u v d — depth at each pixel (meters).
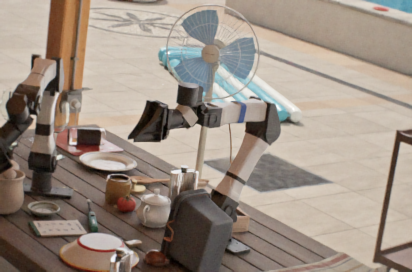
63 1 4.926
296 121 7.674
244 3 11.586
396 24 9.971
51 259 2.961
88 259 2.933
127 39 9.783
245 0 11.570
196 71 4.740
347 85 9.111
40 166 3.390
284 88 8.710
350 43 10.434
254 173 6.441
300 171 6.600
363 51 10.311
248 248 3.197
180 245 3.007
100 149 3.960
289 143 7.172
